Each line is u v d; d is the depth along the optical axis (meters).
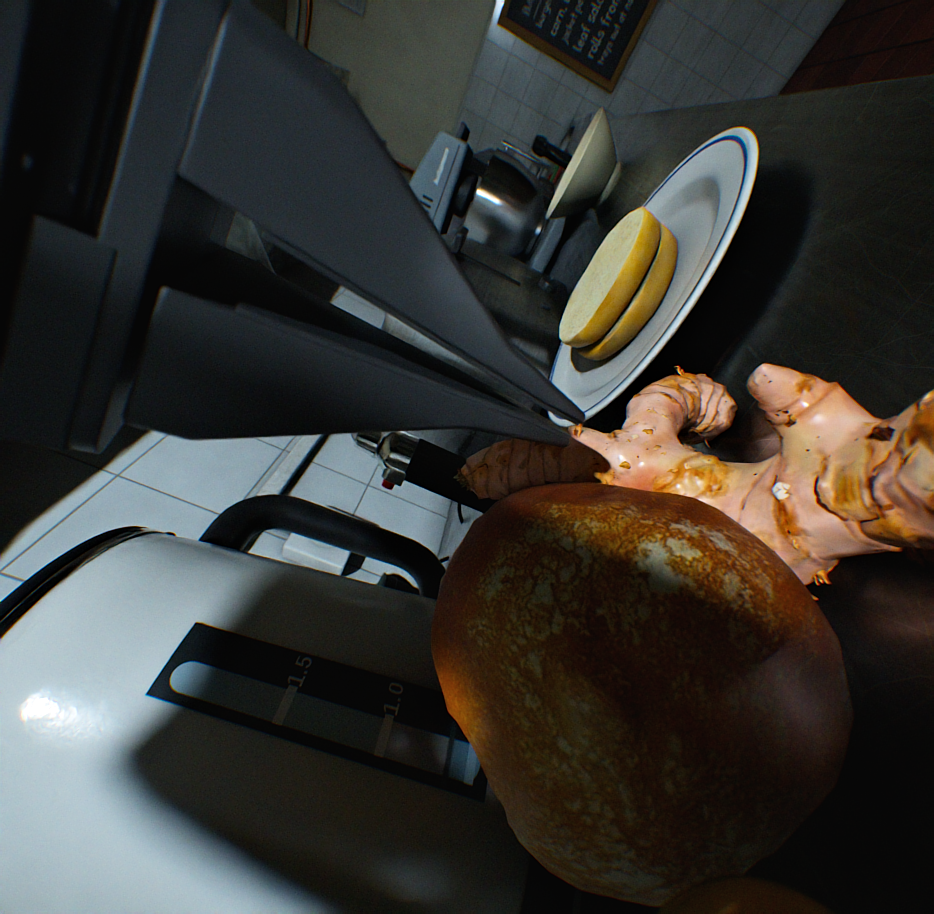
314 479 0.646
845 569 0.105
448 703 0.102
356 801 0.120
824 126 0.188
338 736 0.127
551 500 0.100
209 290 0.060
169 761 0.116
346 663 0.143
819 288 0.151
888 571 0.097
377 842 0.117
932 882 0.072
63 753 0.112
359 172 0.052
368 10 2.101
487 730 0.083
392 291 0.061
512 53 2.109
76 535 0.462
